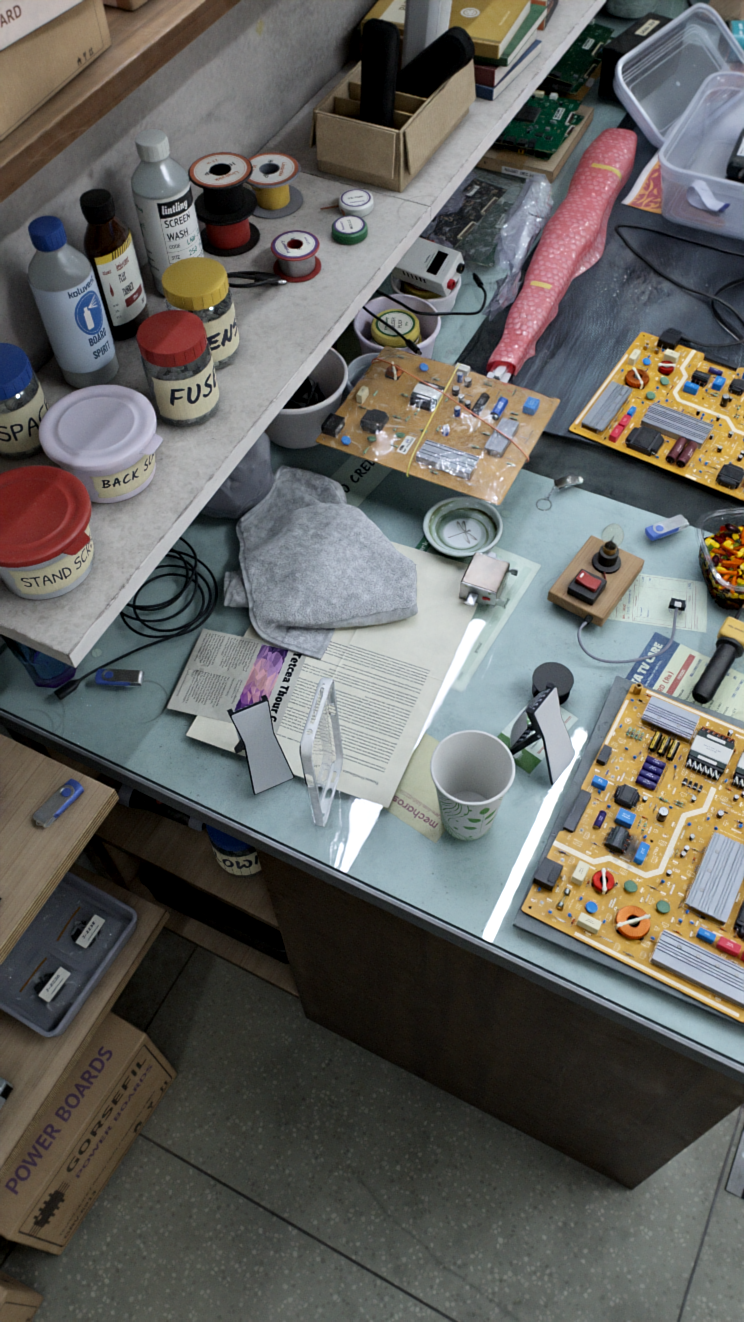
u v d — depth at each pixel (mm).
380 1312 1514
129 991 1785
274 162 1233
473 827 1027
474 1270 1540
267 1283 1538
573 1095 1340
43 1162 1410
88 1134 1460
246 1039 1735
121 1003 1774
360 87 1271
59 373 1098
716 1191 1588
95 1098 1454
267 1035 1737
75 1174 1480
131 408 972
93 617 916
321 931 1309
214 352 1072
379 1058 1712
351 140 1232
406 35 1262
